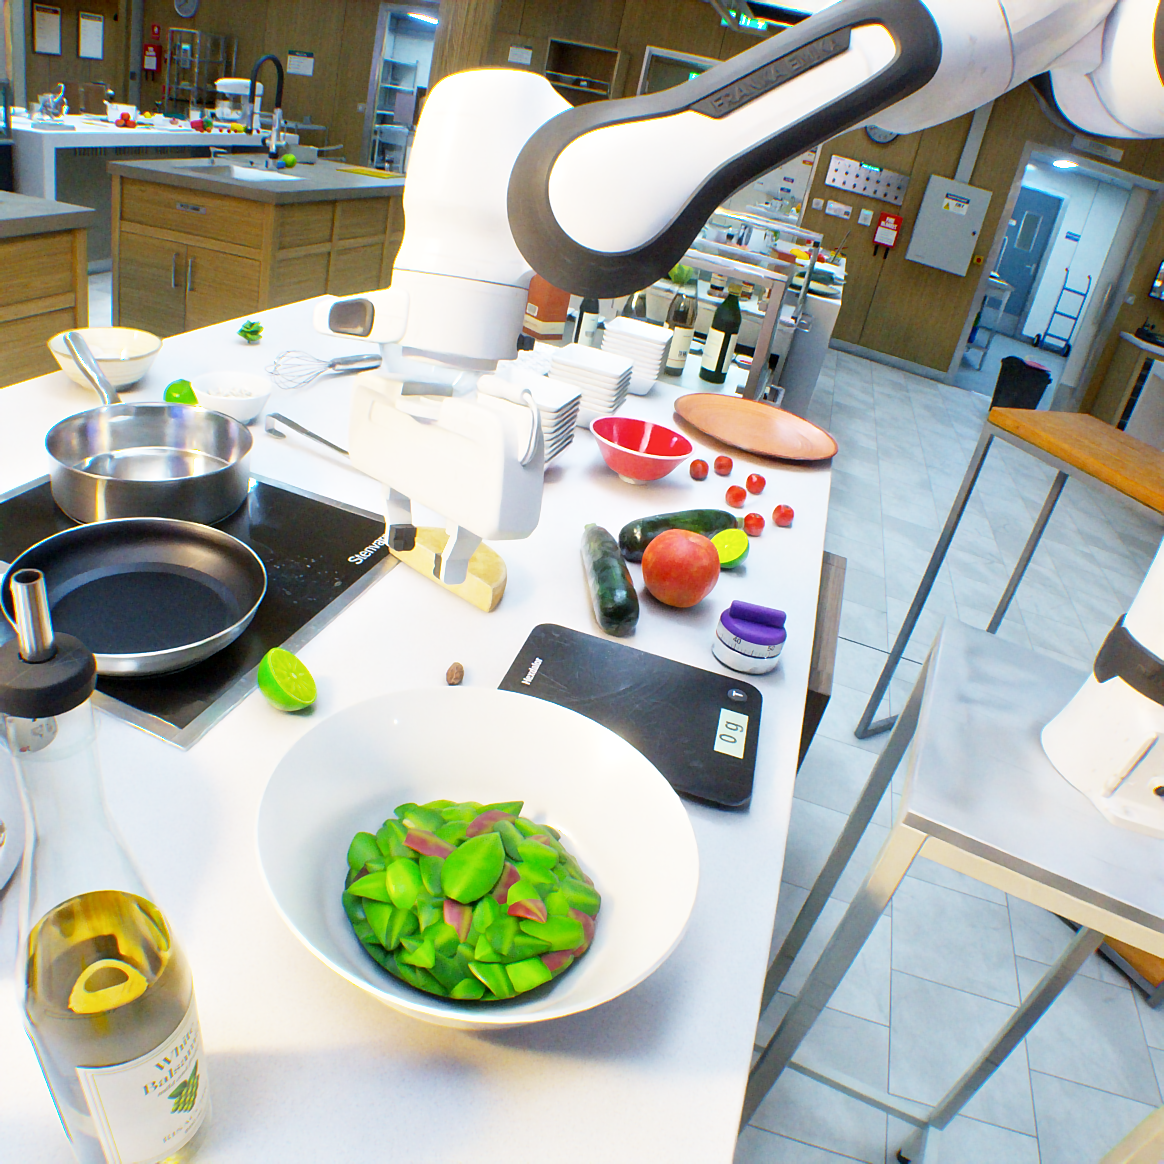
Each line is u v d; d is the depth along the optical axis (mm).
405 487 574
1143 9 436
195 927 470
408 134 9685
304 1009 443
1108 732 700
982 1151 1339
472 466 512
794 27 405
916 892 1890
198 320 3644
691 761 675
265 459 1033
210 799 558
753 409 1610
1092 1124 1410
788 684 834
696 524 1029
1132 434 5294
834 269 4020
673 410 1545
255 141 5681
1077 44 470
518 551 958
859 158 6719
